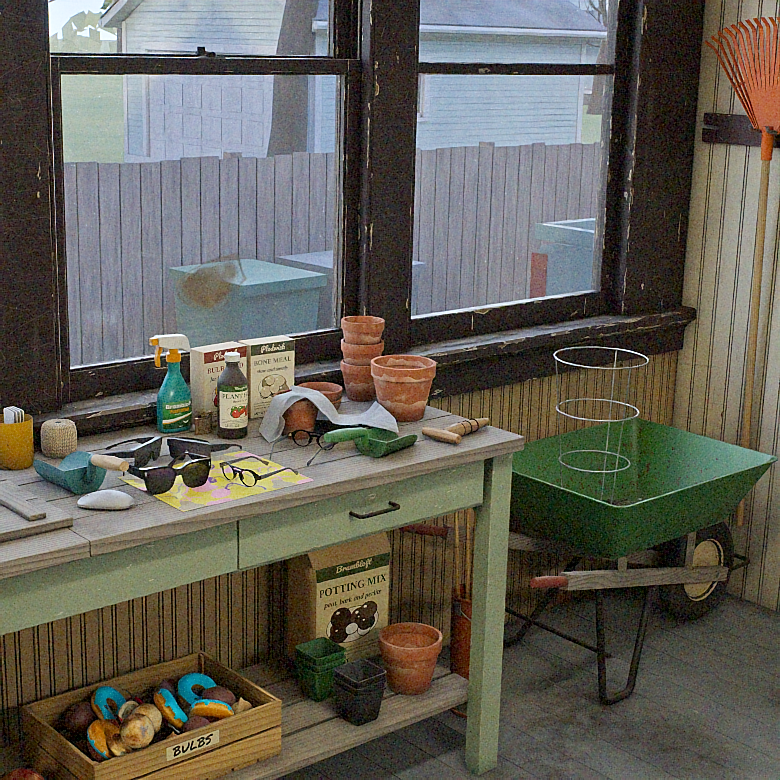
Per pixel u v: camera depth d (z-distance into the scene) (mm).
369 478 2839
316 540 2818
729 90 4188
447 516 3920
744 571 4413
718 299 4332
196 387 3129
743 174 4194
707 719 3625
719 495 3803
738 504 4355
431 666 3281
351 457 2945
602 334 4115
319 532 2819
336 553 3346
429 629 3357
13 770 2781
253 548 2712
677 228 4347
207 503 2629
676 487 4114
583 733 3534
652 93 4130
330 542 2845
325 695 3250
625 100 4125
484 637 3229
